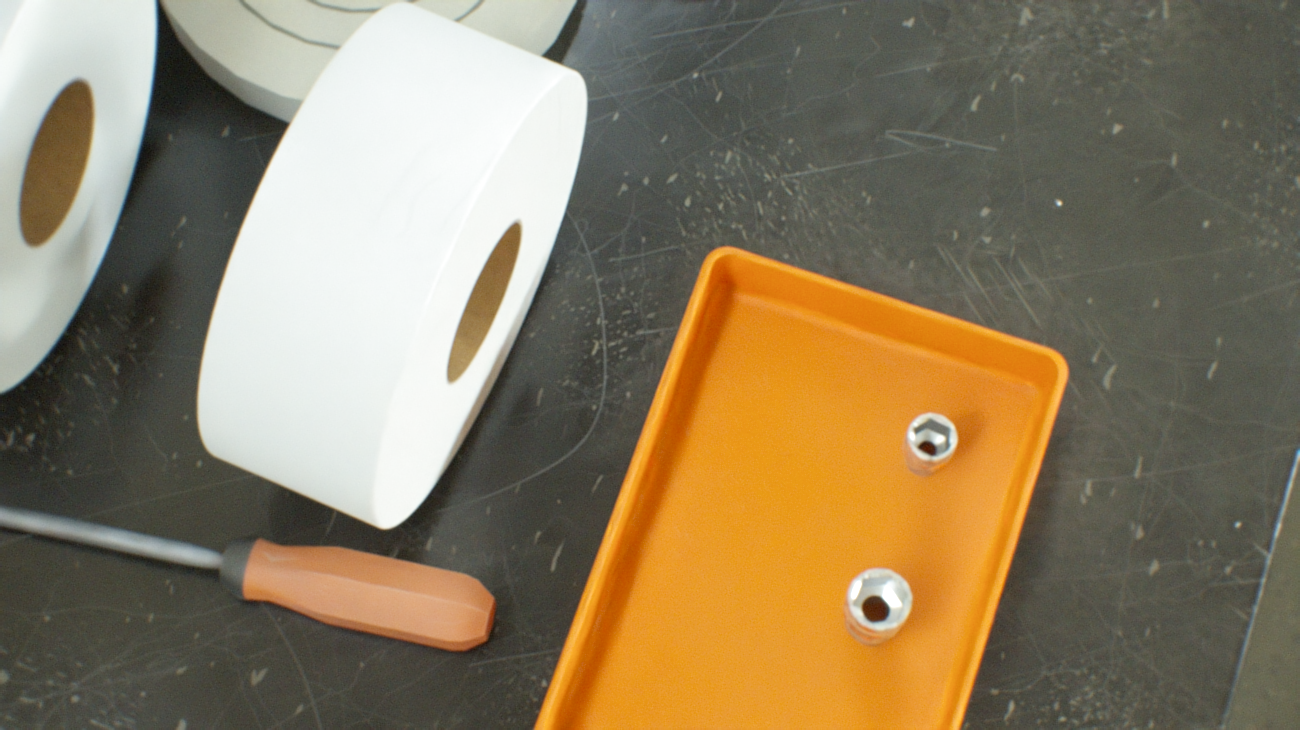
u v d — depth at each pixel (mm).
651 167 862
